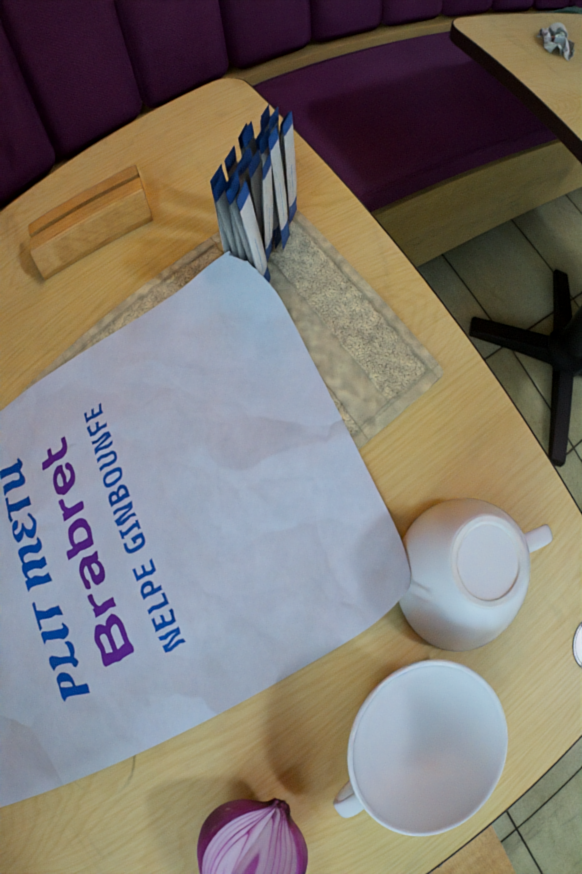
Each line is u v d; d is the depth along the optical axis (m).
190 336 0.376
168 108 0.469
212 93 0.475
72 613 0.320
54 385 0.365
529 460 0.358
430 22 0.981
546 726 0.303
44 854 0.267
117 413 0.359
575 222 1.365
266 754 0.300
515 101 0.894
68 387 0.364
